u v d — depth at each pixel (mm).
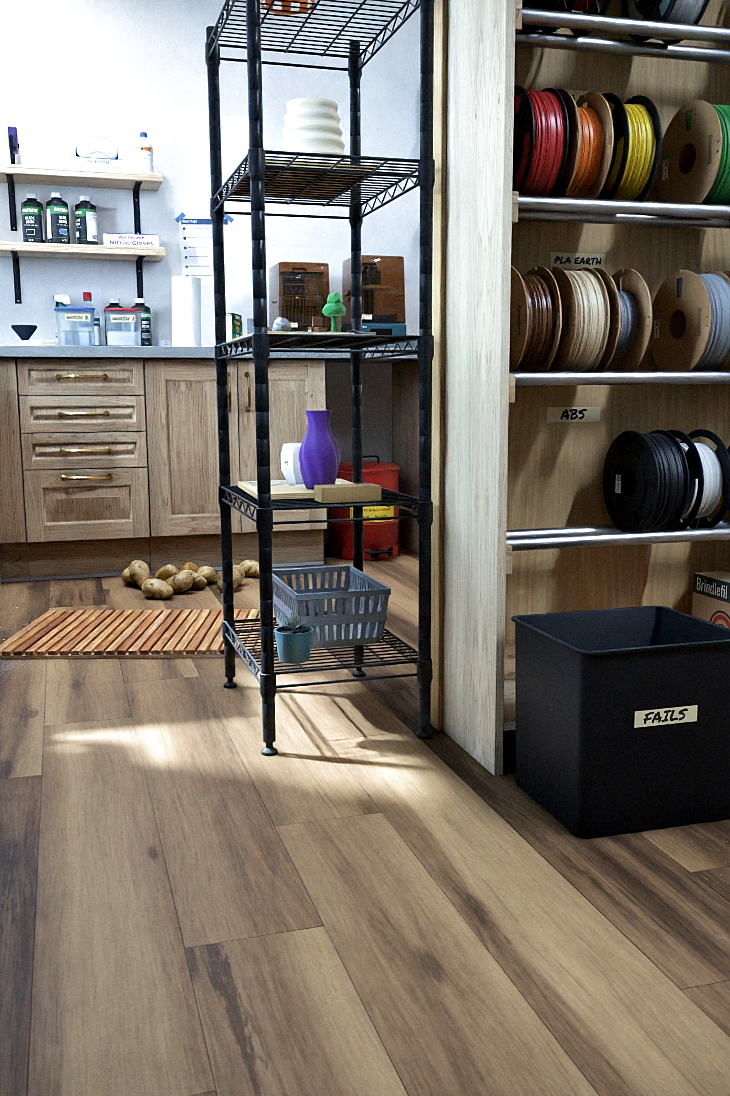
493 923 1325
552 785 1643
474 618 1876
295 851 1534
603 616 1797
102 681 2442
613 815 1574
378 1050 1074
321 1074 1037
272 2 1932
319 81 4292
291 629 1995
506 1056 1063
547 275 1803
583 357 1825
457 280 1875
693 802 1613
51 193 3942
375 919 1336
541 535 1967
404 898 1391
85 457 3693
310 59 4269
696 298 1883
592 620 1792
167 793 1759
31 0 3944
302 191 2122
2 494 3627
